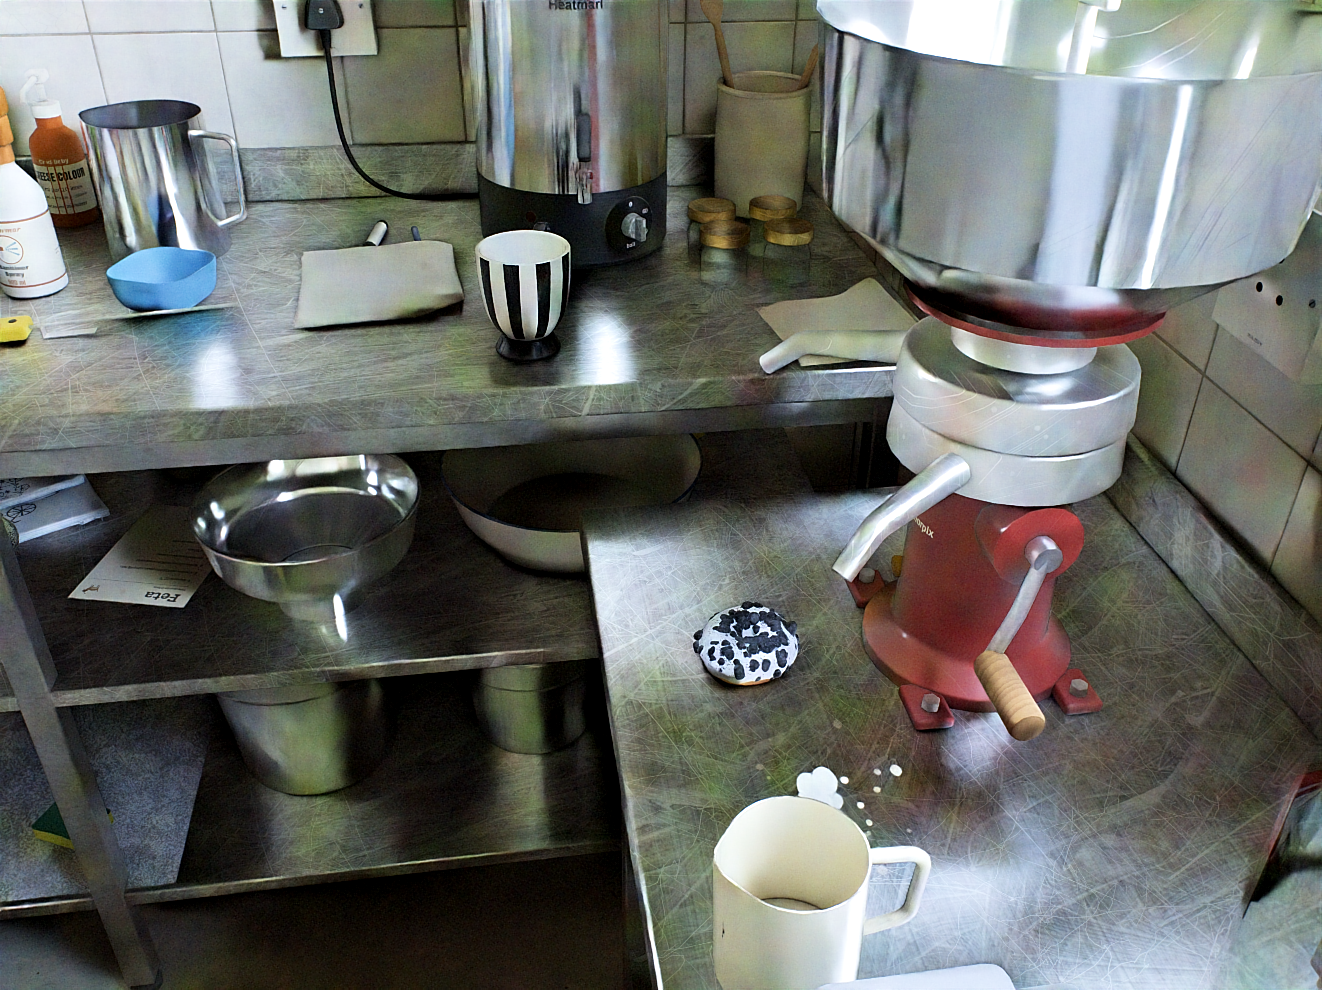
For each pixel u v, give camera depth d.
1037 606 0.889
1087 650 0.965
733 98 1.473
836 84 0.691
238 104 1.536
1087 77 0.574
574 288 1.341
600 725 1.732
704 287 1.348
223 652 1.346
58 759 1.334
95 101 1.508
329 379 1.143
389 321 1.259
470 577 1.472
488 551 1.520
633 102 1.289
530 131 1.284
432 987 1.588
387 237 1.473
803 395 1.182
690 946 0.723
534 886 1.730
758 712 0.899
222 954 1.627
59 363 1.166
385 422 1.127
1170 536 1.056
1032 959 0.718
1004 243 0.642
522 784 1.632
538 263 1.112
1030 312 0.701
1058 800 0.827
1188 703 0.913
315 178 1.576
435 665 1.345
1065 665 0.929
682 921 0.738
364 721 1.576
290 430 1.117
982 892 0.759
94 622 1.389
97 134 1.292
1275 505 0.949
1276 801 0.828
